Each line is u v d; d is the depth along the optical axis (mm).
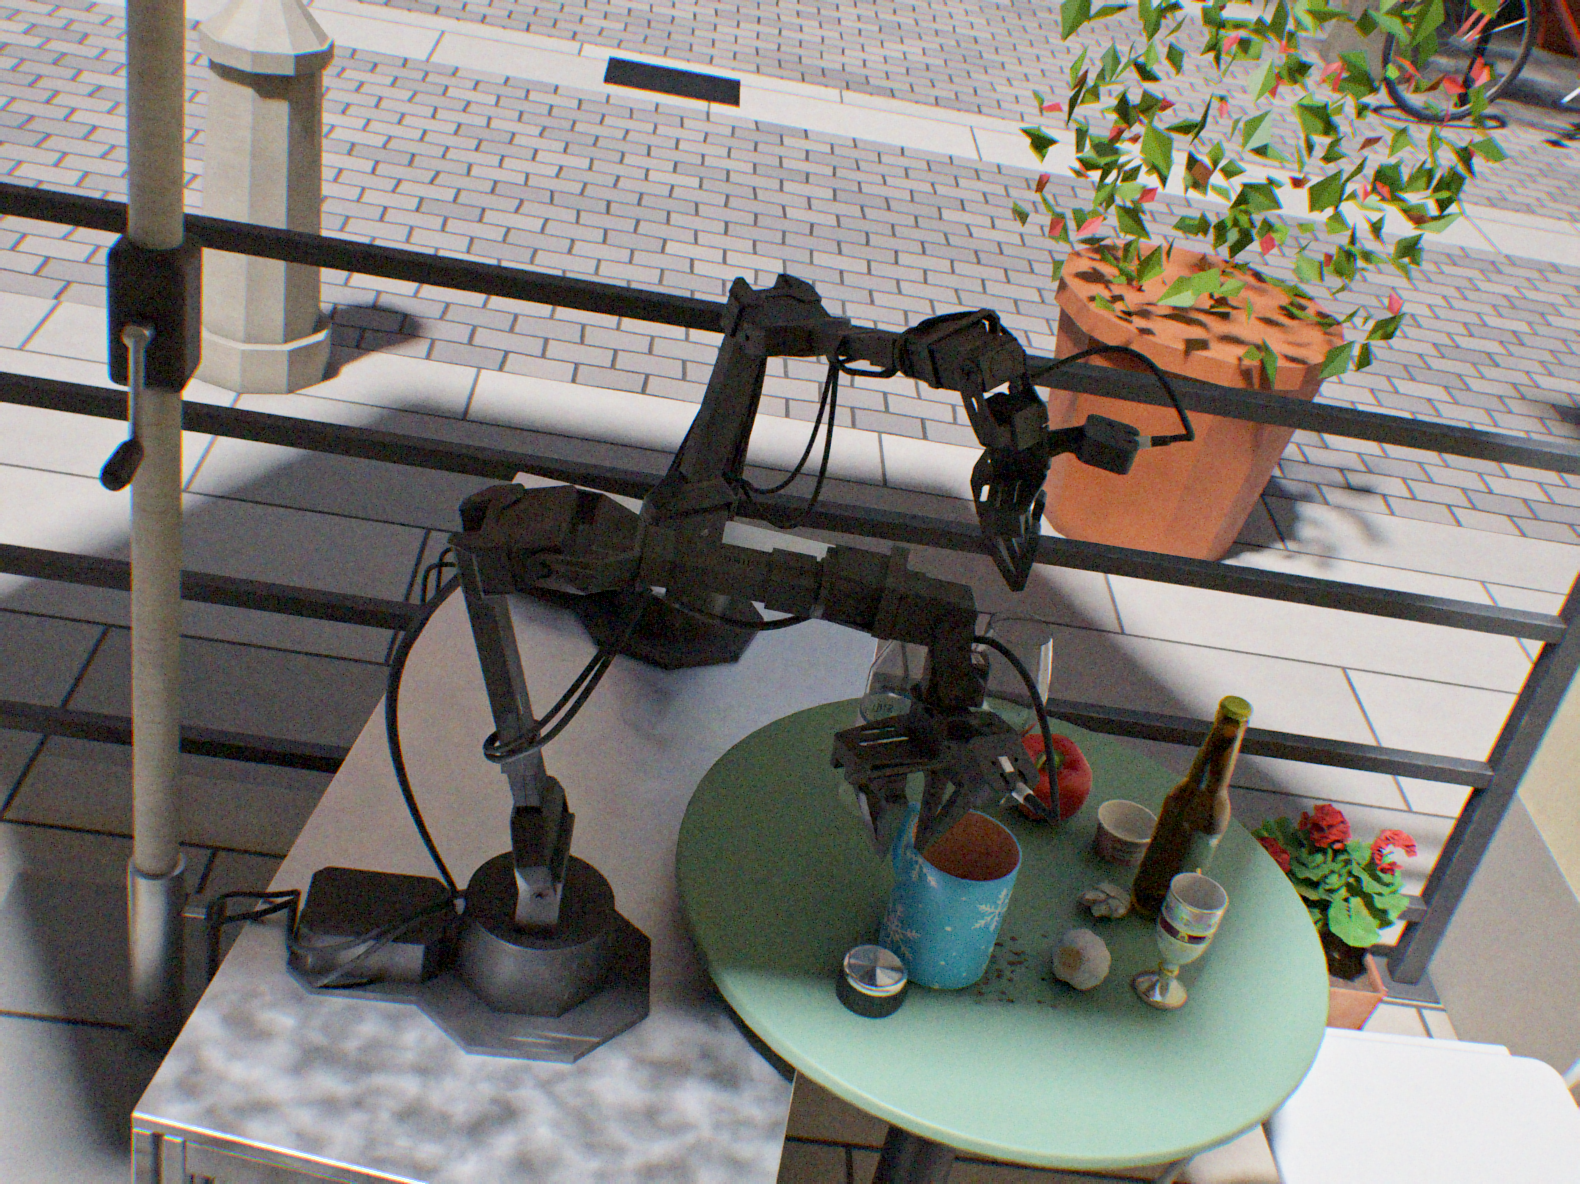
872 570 1330
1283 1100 1482
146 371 1681
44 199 2094
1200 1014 1545
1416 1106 1899
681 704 1898
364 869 1602
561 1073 1447
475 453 2284
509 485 1337
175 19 1535
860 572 1322
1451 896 2683
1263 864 1740
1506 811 2660
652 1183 1373
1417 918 2713
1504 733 2554
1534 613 2448
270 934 1516
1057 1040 1487
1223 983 1584
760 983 1479
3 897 2407
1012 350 1496
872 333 1646
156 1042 2164
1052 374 2225
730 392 1843
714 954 1498
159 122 1573
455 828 1670
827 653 2031
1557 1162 1867
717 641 1994
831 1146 2309
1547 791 2569
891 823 1377
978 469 1567
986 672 1344
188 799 2634
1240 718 1525
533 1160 1370
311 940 1455
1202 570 2380
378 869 1605
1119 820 1728
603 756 1800
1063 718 2507
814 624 2077
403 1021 1463
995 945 1571
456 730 1792
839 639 2060
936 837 1425
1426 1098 1912
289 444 2267
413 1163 1348
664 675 1937
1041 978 1546
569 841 1473
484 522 1296
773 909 1558
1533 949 2532
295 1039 1426
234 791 2666
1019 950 1571
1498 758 2560
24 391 2224
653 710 1880
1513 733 2529
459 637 1926
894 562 1343
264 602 2392
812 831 1656
